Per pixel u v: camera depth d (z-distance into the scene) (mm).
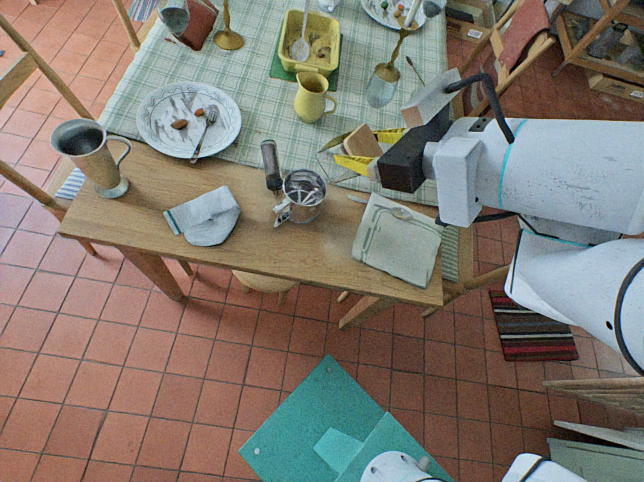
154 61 942
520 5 1279
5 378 1195
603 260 297
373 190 905
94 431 1181
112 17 2015
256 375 1354
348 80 1069
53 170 1552
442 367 1510
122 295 1384
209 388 1304
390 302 989
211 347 1366
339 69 1084
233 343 1390
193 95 915
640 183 261
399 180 417
